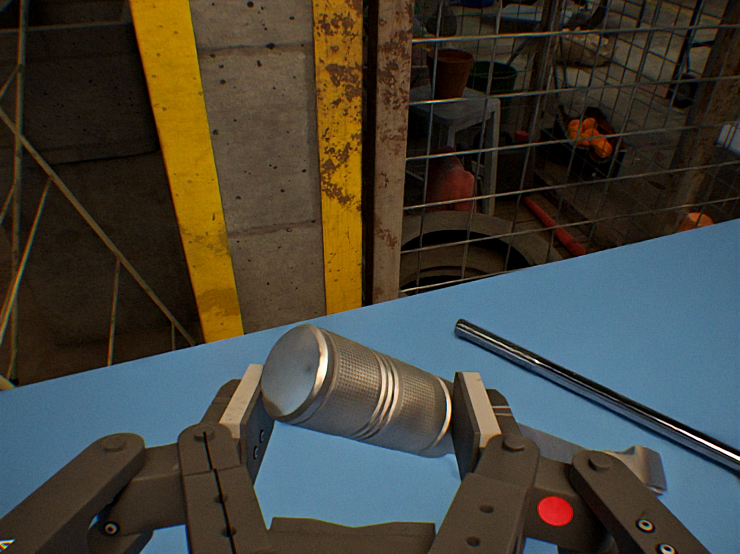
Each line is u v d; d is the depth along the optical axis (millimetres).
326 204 643
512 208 2182
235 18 501
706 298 642
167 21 482
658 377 542
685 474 456
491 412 145
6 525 96
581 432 488
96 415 489
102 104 1228
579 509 120
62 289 1485
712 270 687
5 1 1314
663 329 598
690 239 742
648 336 589
